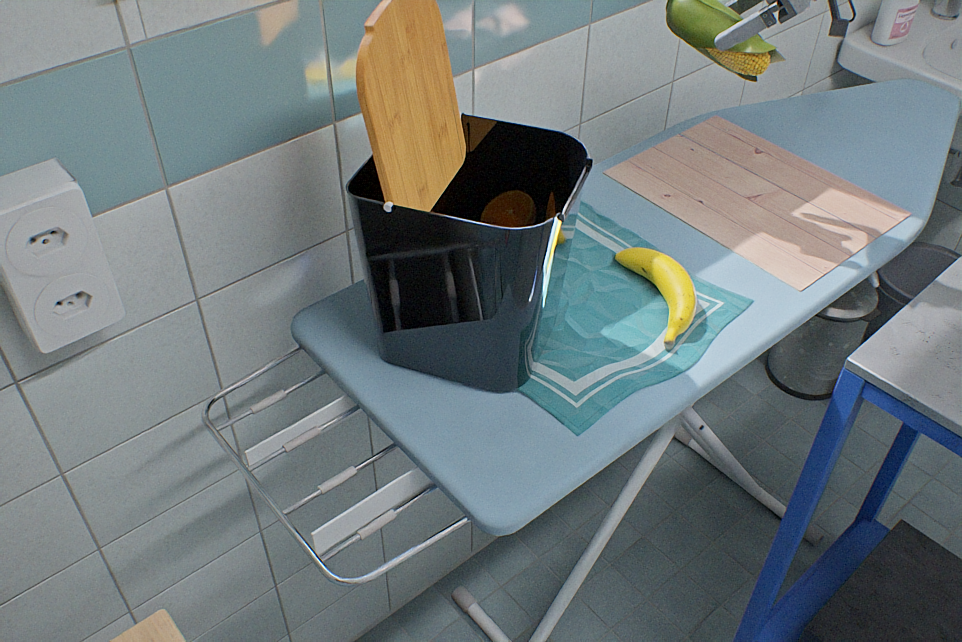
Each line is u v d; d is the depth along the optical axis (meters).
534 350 0.914
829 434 1.108
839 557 1.638
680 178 1.236
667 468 1.973
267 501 0.857
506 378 0.920
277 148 0.967
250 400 1.149
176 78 0.847
